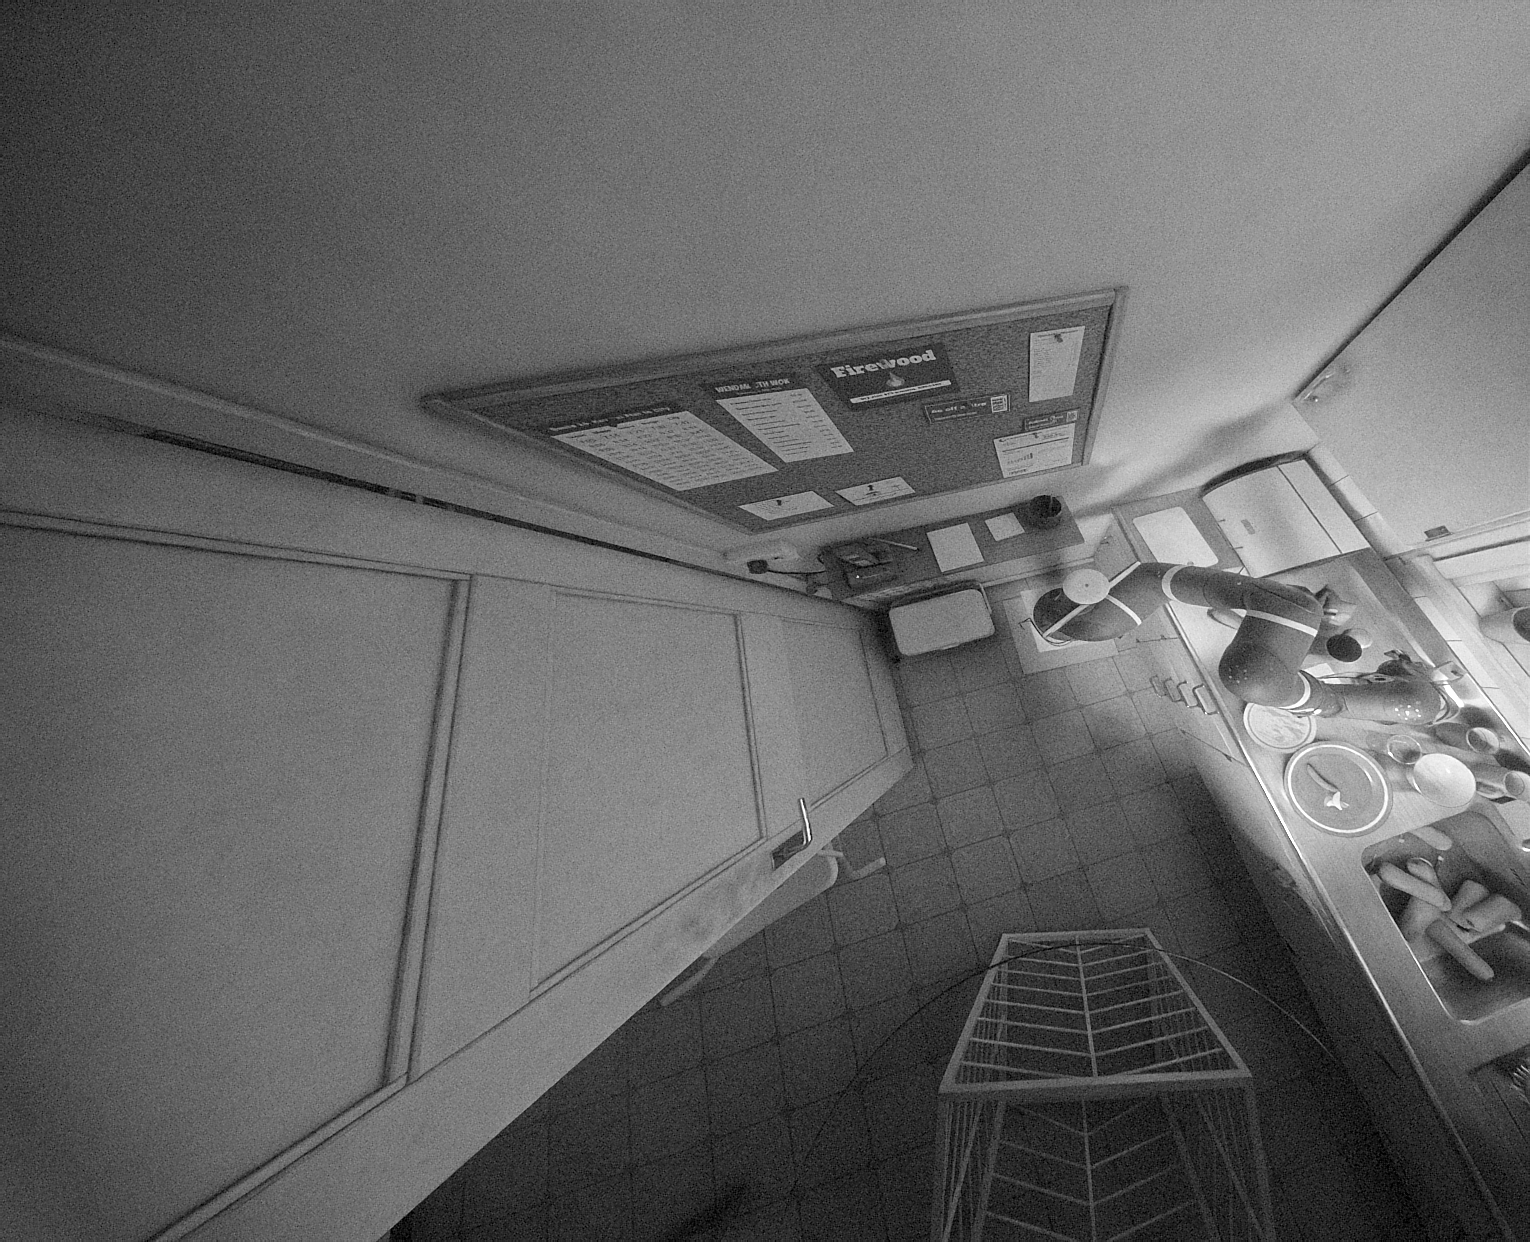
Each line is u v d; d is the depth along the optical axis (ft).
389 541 1.731
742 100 0.957
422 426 1.550
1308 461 4.612
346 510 1.647
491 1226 4.414
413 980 1.407
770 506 2.699
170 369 1.178
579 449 1.818
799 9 0.854
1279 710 3.897
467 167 0.949
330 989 1.278
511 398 1.481
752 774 3.190
